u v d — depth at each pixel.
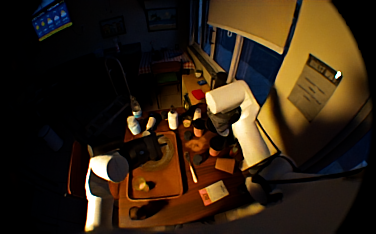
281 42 0.360
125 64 1.882
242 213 0.900
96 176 0.275
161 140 0.794
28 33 0.947
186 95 1.684
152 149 0.411
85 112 2.070
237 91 0.312
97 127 1.473
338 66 0.194
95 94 2.174
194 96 1.212
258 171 0.249
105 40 1.812
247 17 0.493
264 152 0.274
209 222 0.886
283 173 0.232
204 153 0.737
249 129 0.291
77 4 1.141
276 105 0.510
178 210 0.518
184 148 0.760
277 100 0.499
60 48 1.549
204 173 0.651
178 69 1.689
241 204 0.527
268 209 0.052
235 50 0.822
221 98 0.308
